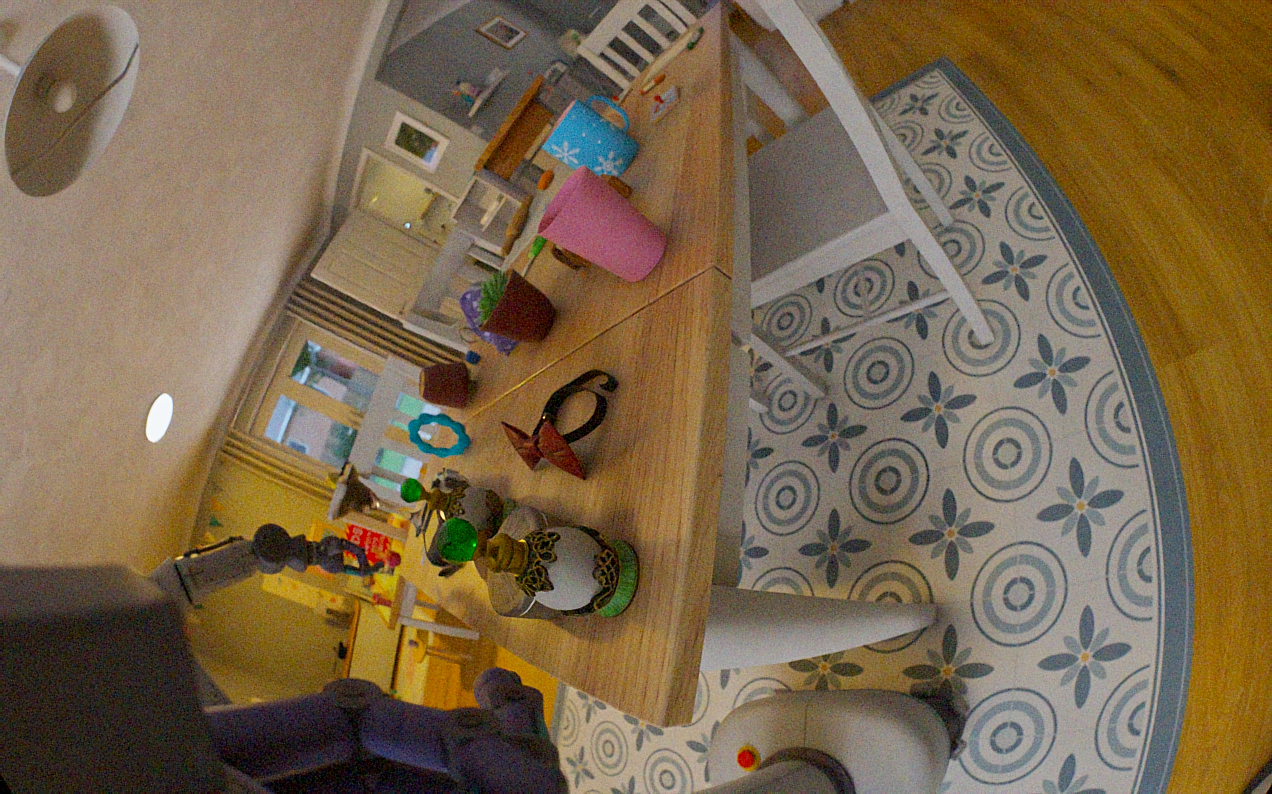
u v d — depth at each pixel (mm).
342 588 3303
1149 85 372
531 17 3894
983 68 892
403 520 2031
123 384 1154
